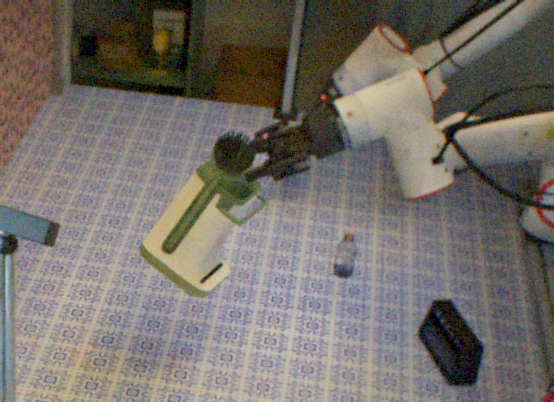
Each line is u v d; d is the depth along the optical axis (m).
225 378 2.226
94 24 4.348
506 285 2.525
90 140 3.016
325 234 2.673
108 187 2.817
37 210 2.716
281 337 2.341
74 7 4.329
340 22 4.163
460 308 2.447
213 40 4.290
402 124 1.888
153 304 2.420
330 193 2.831
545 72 4.273
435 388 2.223
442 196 2.839
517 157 1.899
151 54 4.179
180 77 4.146
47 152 2.953
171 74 4.165
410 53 4.324
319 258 2.588
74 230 2.649
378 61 2.464
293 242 2.639
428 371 2.266
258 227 2.688
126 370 2.236
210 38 4.288
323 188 2.850
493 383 2.242
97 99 3.219
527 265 2.585
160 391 2.188
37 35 3.010
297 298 2.456
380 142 3.065
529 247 2.592
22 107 2.967
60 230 2.647
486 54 4.281
